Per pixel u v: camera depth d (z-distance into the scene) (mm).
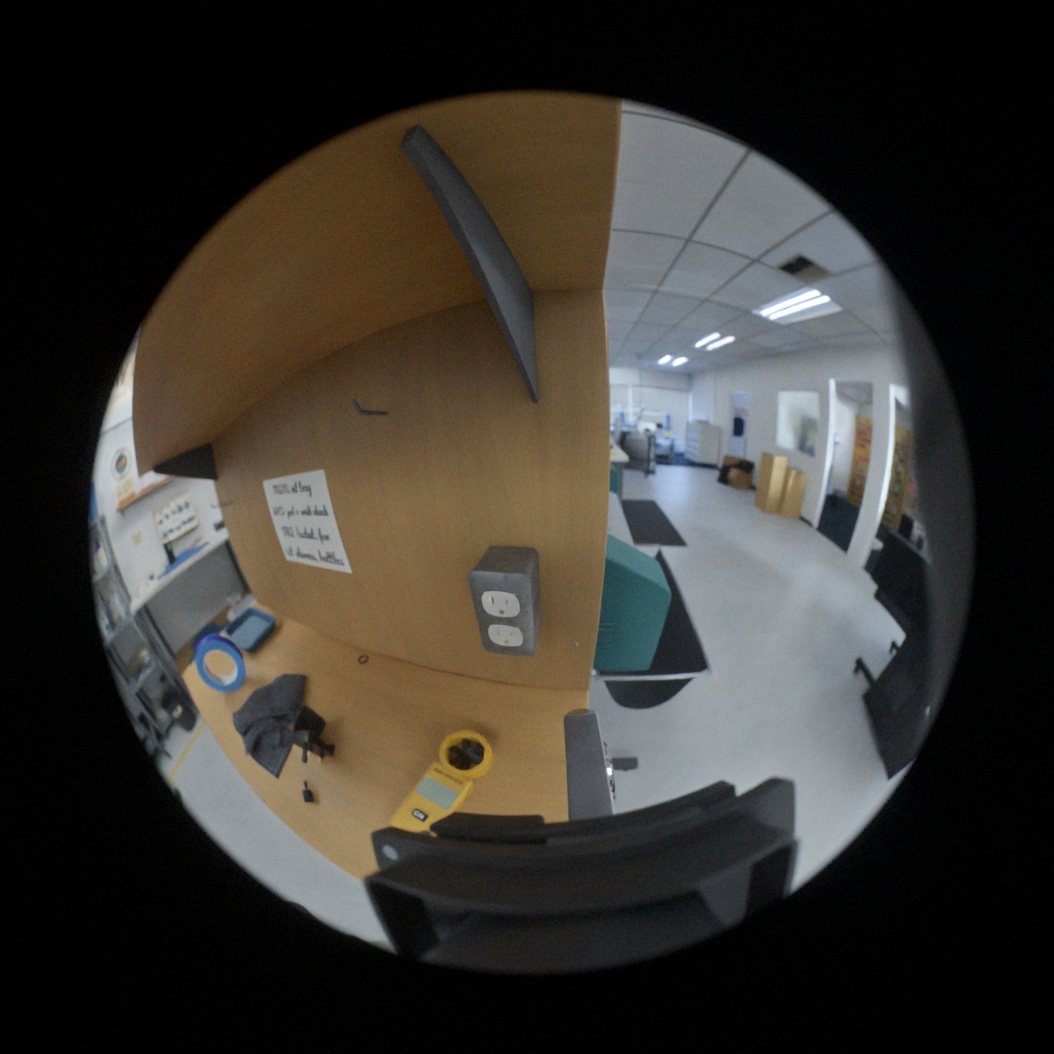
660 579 396
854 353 1099
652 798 664
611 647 454
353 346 205
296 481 290
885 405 894
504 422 222
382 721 290
